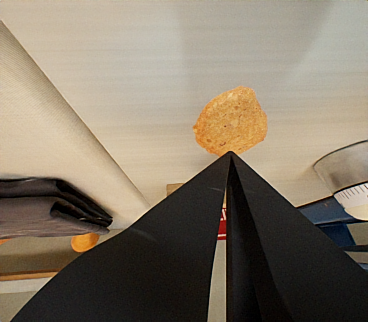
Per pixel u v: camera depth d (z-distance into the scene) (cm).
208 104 7.3
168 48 5.3
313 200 30.9
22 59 5.8
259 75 6.4
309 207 32.8
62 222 14.8
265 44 5.4
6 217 11.4
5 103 6.8
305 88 7.1
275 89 7.1
